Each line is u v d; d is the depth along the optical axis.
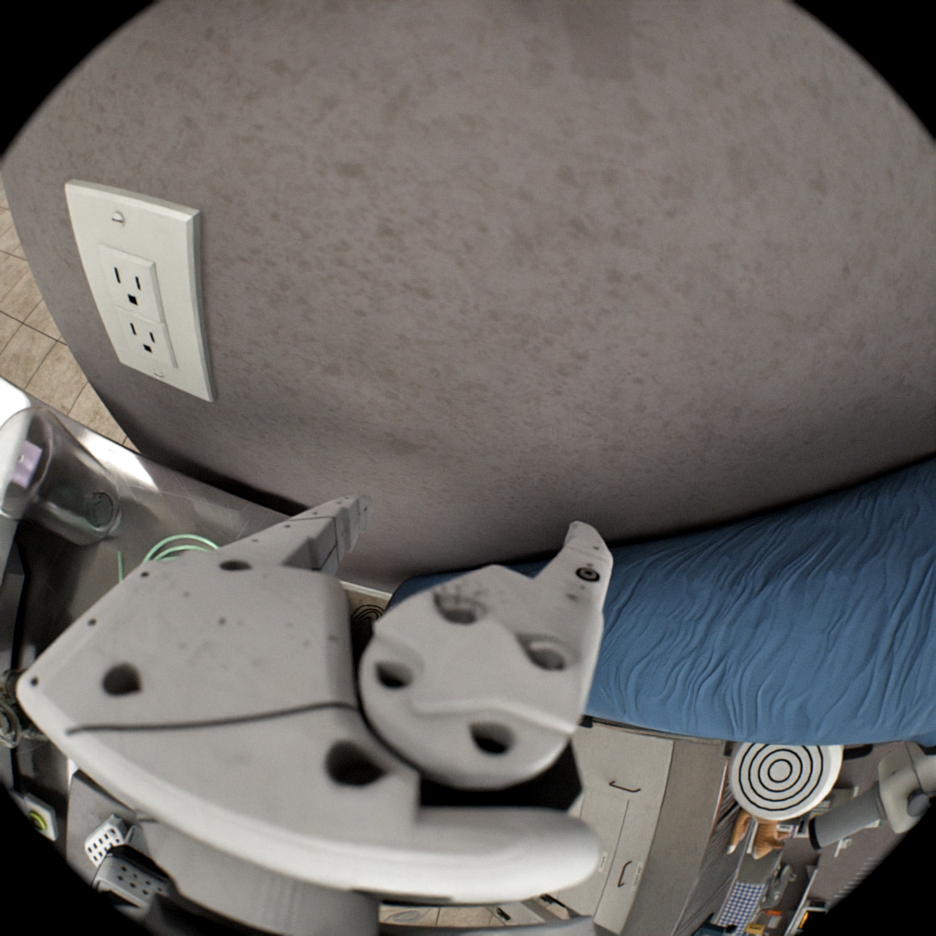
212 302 0.095
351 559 0.535
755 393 0.096
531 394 0.123
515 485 0.192
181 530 0.209
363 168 0.057
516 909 0.586
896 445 0.088
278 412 0.159
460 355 0.111
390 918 0.563
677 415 0.117
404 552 0.402
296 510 0.323
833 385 0.079
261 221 0.068
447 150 0.053
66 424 0.161
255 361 0.124
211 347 0.117
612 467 0.159
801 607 0.092
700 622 0.129
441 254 0.078
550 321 0.093
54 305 0.081
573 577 0.065
